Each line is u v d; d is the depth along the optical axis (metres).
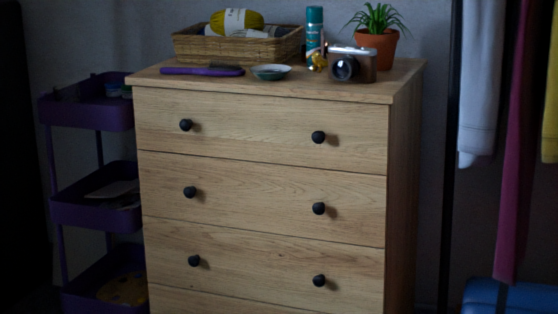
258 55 2.120
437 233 2.373
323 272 2.039
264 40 2.094
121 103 2.462
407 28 2.222
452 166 2.007
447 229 2.060
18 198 2.706
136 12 2.521
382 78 1.987
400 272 2.174
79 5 2.591
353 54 1.938
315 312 2.084
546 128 1.661
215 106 2.008
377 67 2.059
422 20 2.199
